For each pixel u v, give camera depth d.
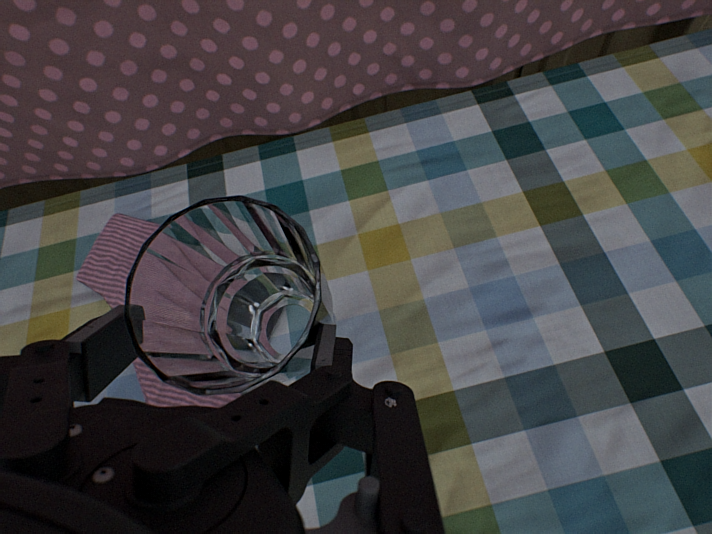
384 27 0.402
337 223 0.403
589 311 0.339
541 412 0.311
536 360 0.328
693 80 0.429
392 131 0.445
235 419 0.105
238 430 0.099
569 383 0.318
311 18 0.373
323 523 0.296
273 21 0.358
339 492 0.303
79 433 0.102
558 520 0.281
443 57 0.431
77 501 0.056
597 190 0.387
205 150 0.688
